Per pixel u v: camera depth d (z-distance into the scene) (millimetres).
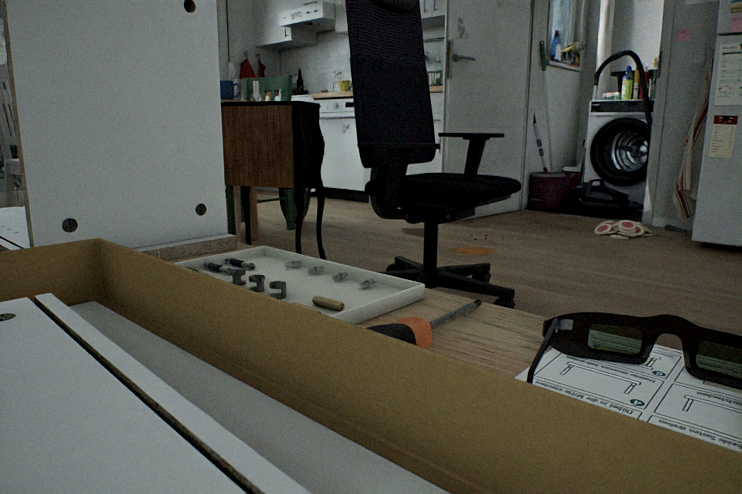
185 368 315
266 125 2197
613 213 3944
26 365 242
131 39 553
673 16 3222
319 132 2360
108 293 449
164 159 600
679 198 2954
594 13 4643
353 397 257
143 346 346
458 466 220
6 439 183
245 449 181
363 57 1706
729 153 2637
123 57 550
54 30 498
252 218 2928
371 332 244
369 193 1724
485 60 3526
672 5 3215
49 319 302
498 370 330
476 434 211
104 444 182
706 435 256
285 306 283
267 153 2221
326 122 4591
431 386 223
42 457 174
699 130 2826
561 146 4671
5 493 156
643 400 292
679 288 2096
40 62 494
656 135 3398
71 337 291
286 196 3221
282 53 5704
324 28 5100
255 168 2255
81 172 536
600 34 4514
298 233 2247
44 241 520
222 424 255
